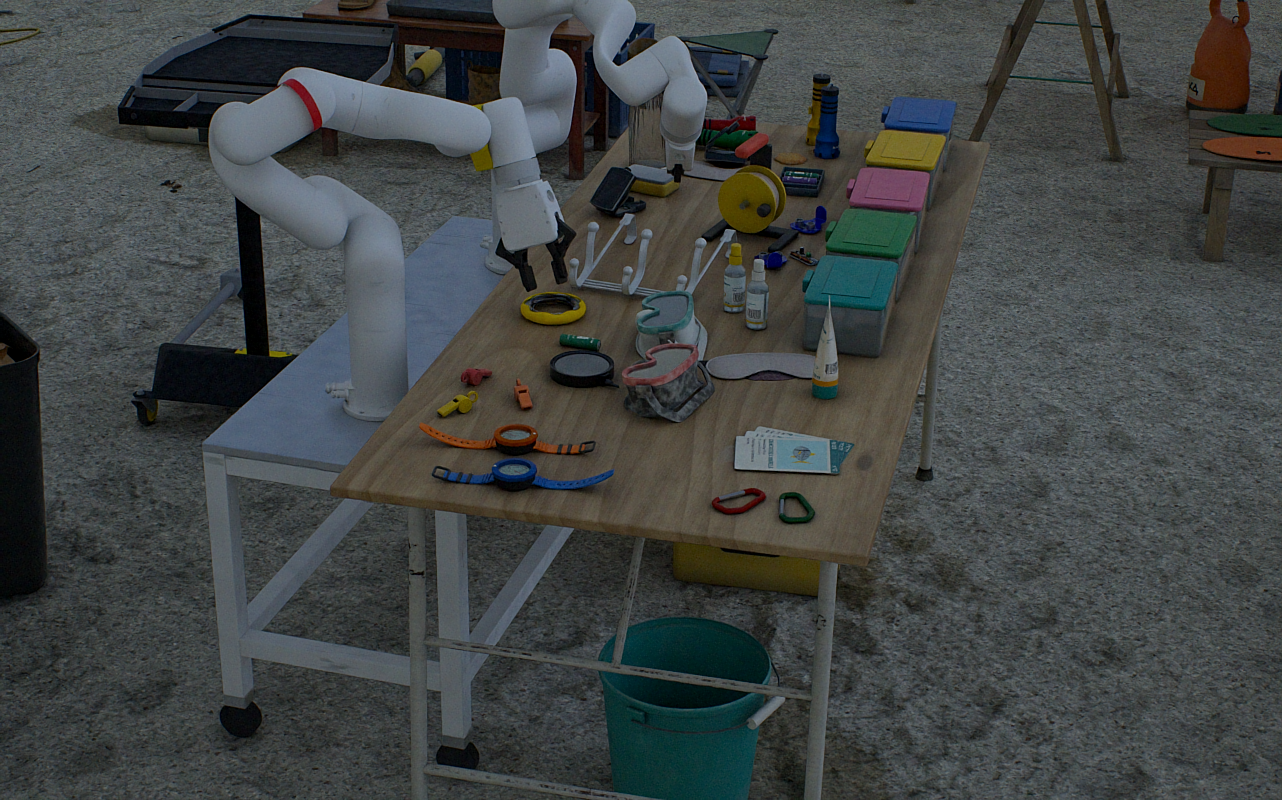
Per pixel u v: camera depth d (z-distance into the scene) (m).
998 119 6.888
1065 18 8.107
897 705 3.694
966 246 5.800
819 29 7.893
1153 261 5.719
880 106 6.999
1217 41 6.833
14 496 3.881
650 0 8.251
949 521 4.325
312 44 4.910
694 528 2.740
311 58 4.801
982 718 3.662
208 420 4.703
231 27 4.957
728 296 3.401
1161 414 4.819
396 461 2.903
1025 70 7.429
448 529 3.256
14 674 3.736
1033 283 5.554
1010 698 3.721
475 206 6.029
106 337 5.119
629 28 3.599
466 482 2.842
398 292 3.340
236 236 5.772
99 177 6.203
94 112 6.786
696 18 8.010
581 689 3.724
